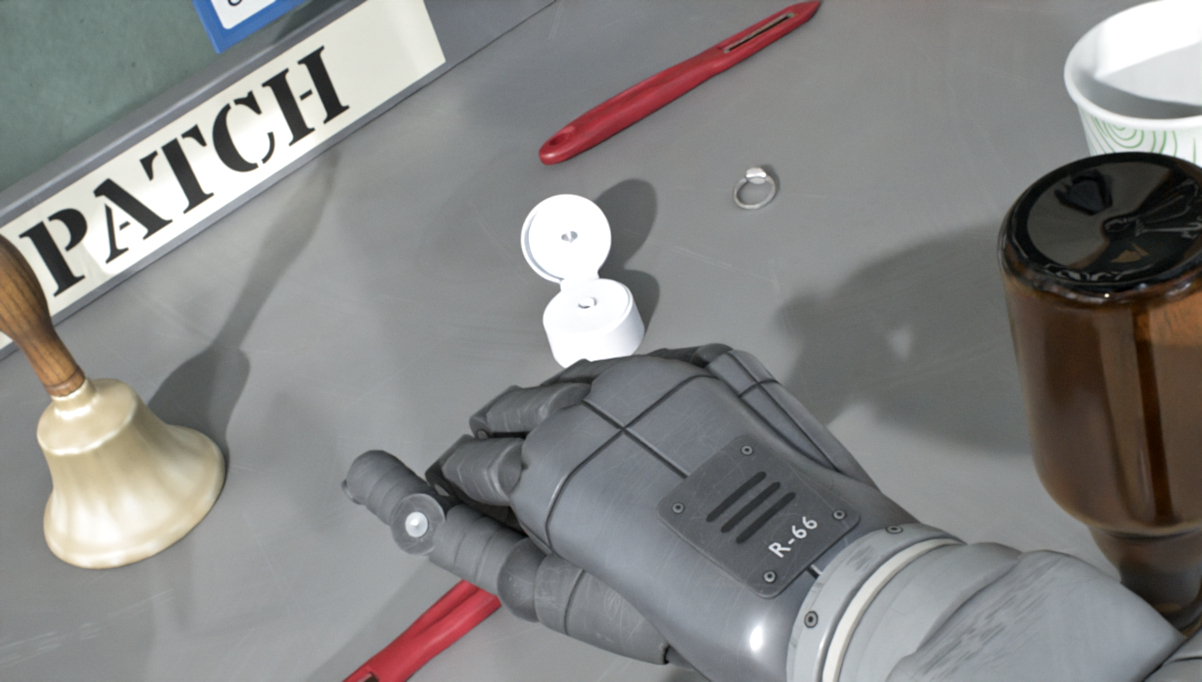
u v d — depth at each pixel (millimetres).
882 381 800
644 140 972
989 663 421
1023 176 873
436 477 548
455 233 956
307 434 873
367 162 1024
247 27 951
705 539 478
